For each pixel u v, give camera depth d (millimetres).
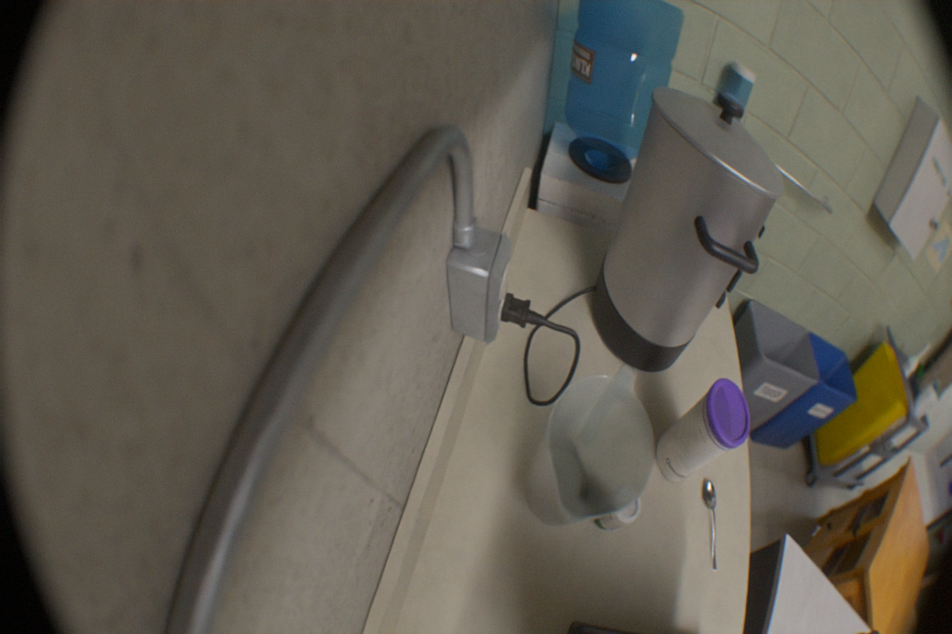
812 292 866
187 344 63
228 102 61
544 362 551
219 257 72
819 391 816
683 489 416
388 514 279
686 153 297
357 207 146
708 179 285
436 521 403
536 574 363
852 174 496
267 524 106
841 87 382
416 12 141
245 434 81
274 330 104
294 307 115
